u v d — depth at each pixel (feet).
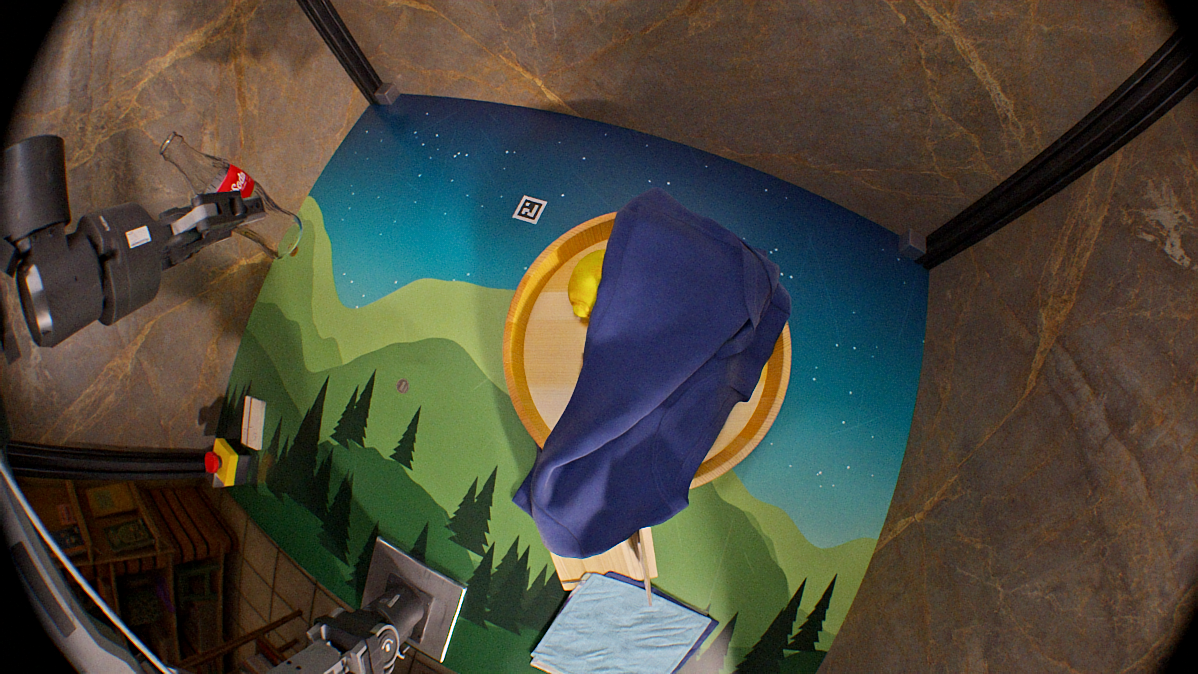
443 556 1.451
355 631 0.897
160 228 0.381
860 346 1.622
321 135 1.828
